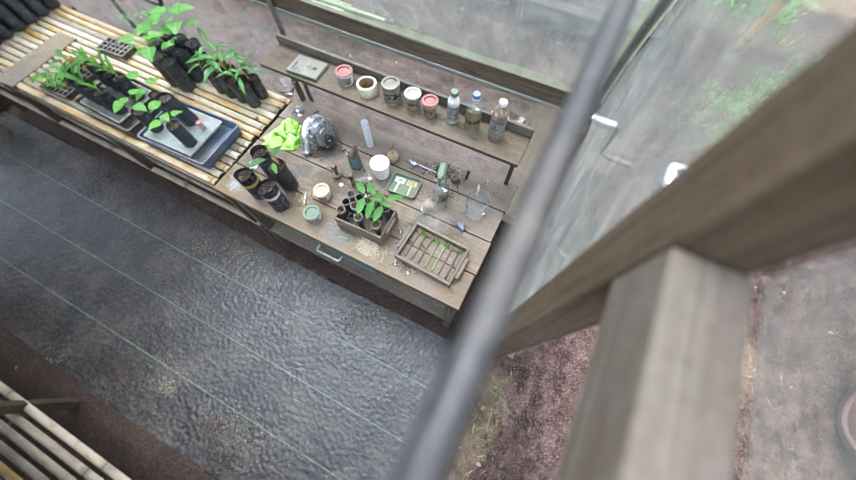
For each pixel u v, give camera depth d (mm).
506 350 736
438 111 1490
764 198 142
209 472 1872
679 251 190
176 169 1786
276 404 2013
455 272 1482
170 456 1903
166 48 1887
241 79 1871
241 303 2266
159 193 2625
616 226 300
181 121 1751
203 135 1777
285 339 2169
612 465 154
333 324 2209
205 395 2033
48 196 2613
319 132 1707
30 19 2222
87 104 1868
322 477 1863
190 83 1958
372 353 2134
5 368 2095
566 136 150
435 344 2158
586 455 179
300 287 2312
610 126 1347
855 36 129
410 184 1713
